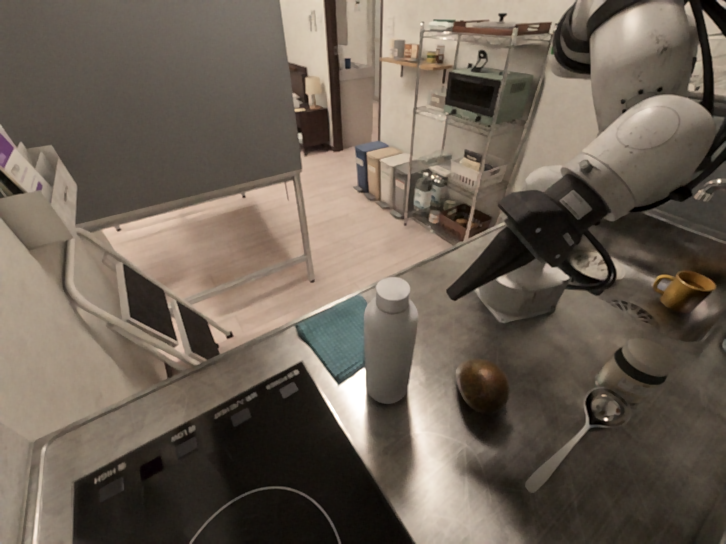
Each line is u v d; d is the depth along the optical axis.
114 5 0.919
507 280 0.608
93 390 0.721
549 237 0.340
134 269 1.197
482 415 0.486
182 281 2.009
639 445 0.452
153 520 0.387
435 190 2.322
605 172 0.300
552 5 1.478
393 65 2.448
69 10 0.879
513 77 1.527
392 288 0.383
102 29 0.931
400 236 2.377
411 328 0.393
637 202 0.309
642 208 0.345
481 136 2.038
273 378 0.533
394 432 0.468
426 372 0.544
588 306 0.658
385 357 0.416
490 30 1.435
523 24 1.358
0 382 0.463
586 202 0.315
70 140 1.020
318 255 2.205
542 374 0.539
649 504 0.399
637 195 0.301
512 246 0.348
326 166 3.411
